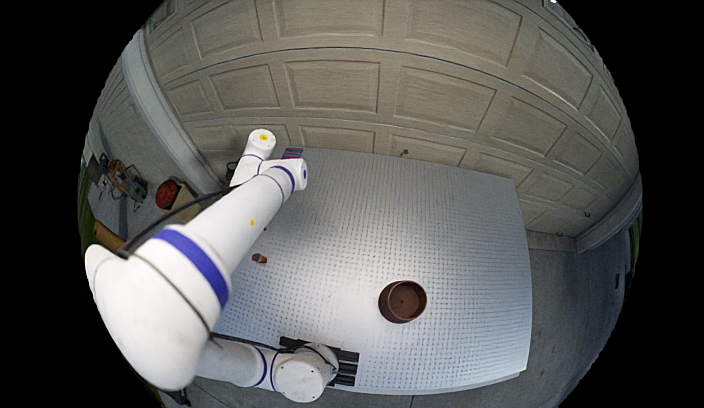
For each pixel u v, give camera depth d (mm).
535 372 1025
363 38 719
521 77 654
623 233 1677
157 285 105
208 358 240
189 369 90
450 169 1256
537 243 1797
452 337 766
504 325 764
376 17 621
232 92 1035
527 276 886
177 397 644
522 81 669
